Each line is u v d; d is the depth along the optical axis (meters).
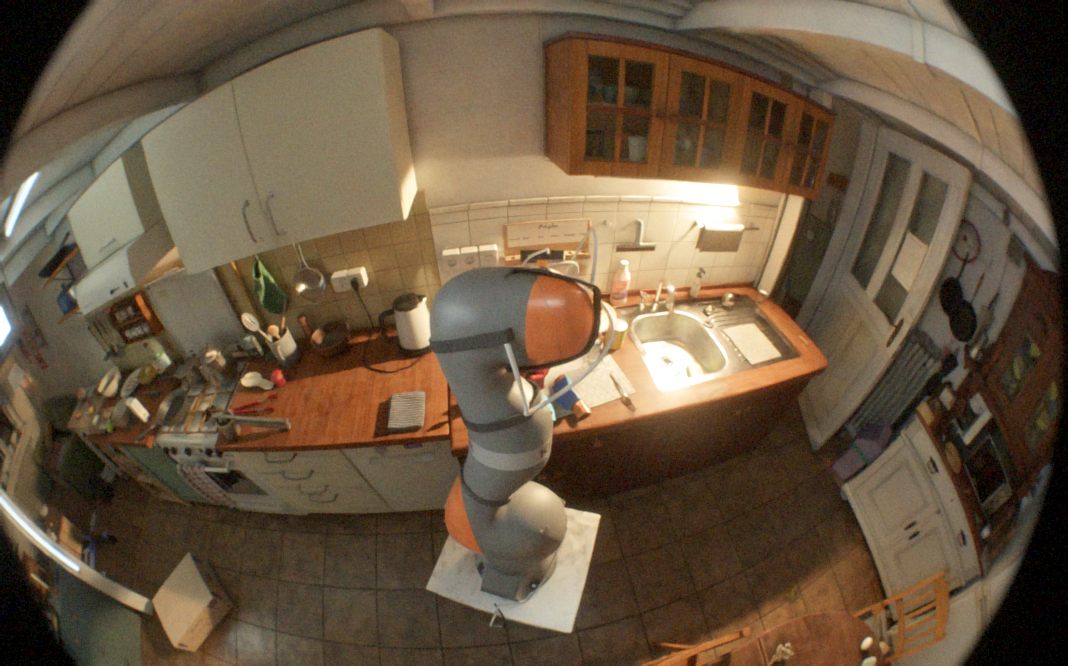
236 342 1.362
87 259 0.555
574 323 0.410
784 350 1.337
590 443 1.246
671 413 1.125
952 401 0.801
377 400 1.190
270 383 1.239
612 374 1.248
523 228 1.305
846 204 1.521
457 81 0.902
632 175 0.933
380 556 1.526
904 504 0.910
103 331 1.047
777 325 1.452
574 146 0.855
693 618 1.199
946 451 0.669
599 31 0.819
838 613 0.545
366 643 1.144
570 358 0.471
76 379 1.148
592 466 1.383
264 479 1.253
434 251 1.322
